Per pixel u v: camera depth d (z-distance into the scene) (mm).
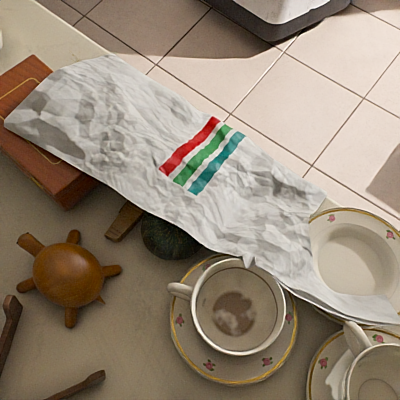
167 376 448
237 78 1515
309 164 1397
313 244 494
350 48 1576
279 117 1460
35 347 456
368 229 503
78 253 456
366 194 1360
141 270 489
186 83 1500
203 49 1557
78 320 467
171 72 1515
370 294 481
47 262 447
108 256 494
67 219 509
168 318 470
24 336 460
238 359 445
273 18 1441
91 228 506
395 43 1587
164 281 485
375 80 1526
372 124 1458
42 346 456
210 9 1628
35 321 465
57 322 465
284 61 1548
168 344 460
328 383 439
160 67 1524
